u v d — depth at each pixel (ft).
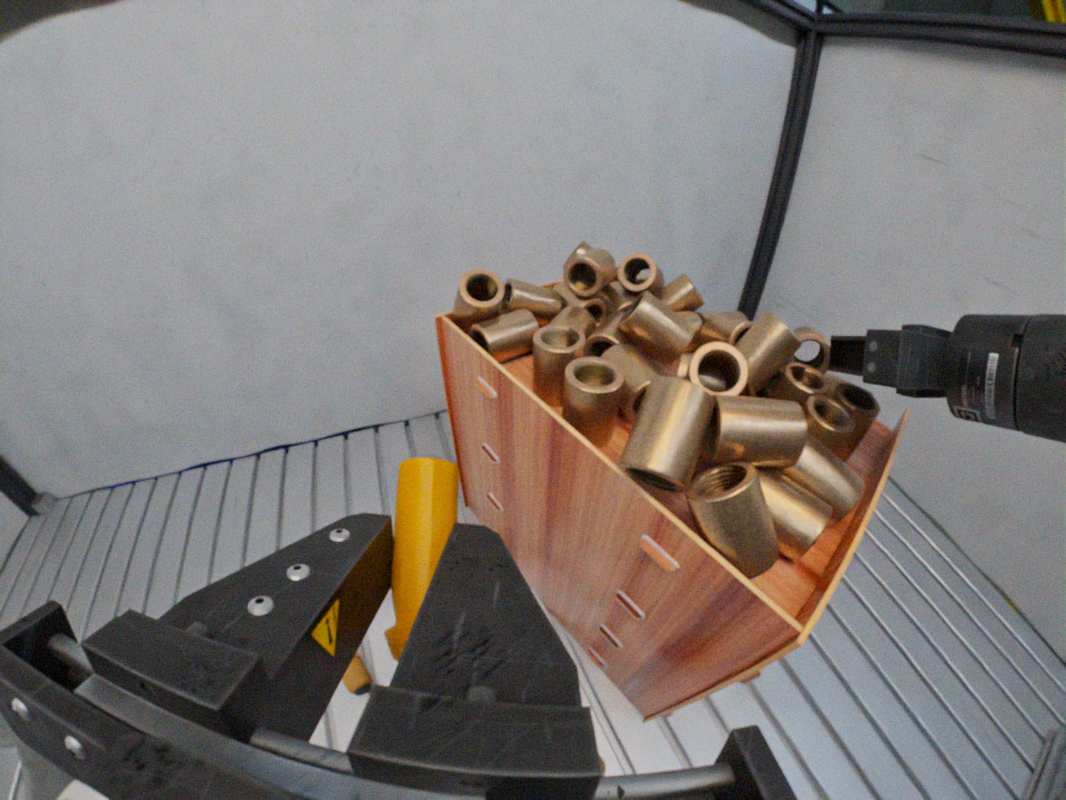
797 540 0.524
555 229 1.671
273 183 1.133
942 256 1.223
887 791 0.630
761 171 1.877
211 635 0.169
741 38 1.343
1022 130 0.733
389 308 1.597
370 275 1.480
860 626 1.096
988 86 0.783
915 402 1.492
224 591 0.225
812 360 0.915
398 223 1.406
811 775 0.742
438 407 2.028
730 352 0.681
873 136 1.338
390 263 1.485
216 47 0.774
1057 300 0.794
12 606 0.807
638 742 0.891
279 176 1.128
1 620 0.744
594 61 1.265
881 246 1.509
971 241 1.074
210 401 1.473
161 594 1.079
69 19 0.481
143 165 0.870
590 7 1.116
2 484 0.998
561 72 1.252
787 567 0.565
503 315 0.985
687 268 2.095
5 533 0.988
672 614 0.641
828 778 0.713
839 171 1.580
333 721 0.886
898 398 1.580
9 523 1.023
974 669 0.843
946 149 1.051
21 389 0.972
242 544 1.331
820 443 0.614
